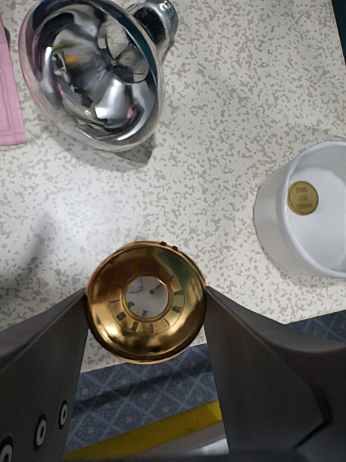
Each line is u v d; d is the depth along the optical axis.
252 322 0.090
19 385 0.069
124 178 0.213
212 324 0.124
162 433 0.203
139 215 0.213
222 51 0.238
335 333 1.221
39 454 0.083
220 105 0.233
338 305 0.238
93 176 0.209
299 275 0.233
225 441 0.182
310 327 1.201
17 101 0.201
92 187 0.208
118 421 1.026
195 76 0.232
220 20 0.241
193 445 0.180
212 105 0.232
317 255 0.232
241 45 0.242
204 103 0.231
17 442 0.070
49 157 0.204
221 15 0.241
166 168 0.220
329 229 0.236
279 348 0.069
